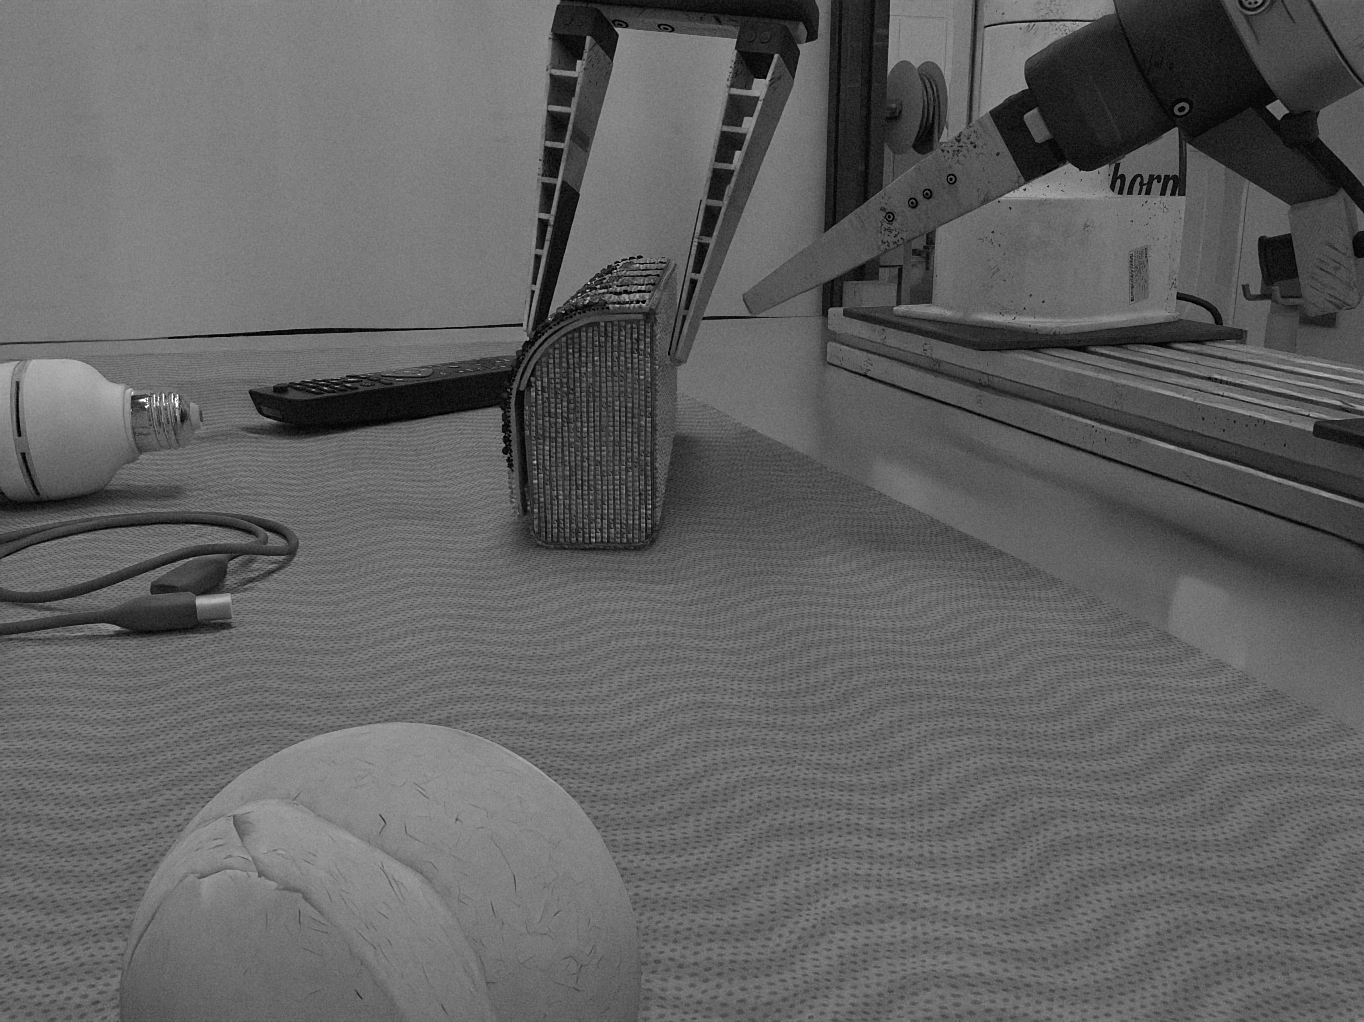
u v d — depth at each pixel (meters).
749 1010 0.226
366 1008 0.147
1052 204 0.760
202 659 0.384
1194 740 0.333
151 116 1.052
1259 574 0.470
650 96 1.163
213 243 1.092
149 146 1.055
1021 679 0.372
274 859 0.155
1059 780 0.311
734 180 0.511
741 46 0.512
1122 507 0.561
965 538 0.511
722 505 0.559
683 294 0.516
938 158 0.446
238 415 0.751
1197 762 0.321
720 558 0.484
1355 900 0.261
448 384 0.749
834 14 1.177
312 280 1.138
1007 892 0.263
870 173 1.193
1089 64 0.406
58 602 0.433
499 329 1.146
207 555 0.485
